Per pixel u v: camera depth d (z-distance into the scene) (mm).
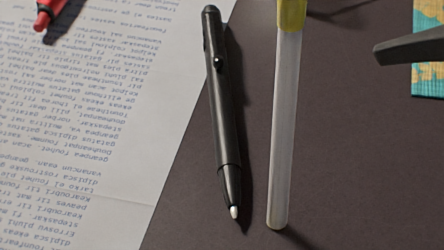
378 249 431
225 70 496
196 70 510
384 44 329
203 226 439
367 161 468
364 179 460
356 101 496
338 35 532
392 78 509
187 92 499
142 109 490
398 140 478
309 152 471
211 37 507
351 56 520
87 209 444
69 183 455
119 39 527
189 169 463
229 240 434
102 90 499
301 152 471
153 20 538
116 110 489
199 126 482
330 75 510
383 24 539
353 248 432
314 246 432
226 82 490
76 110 489
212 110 479
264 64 515
